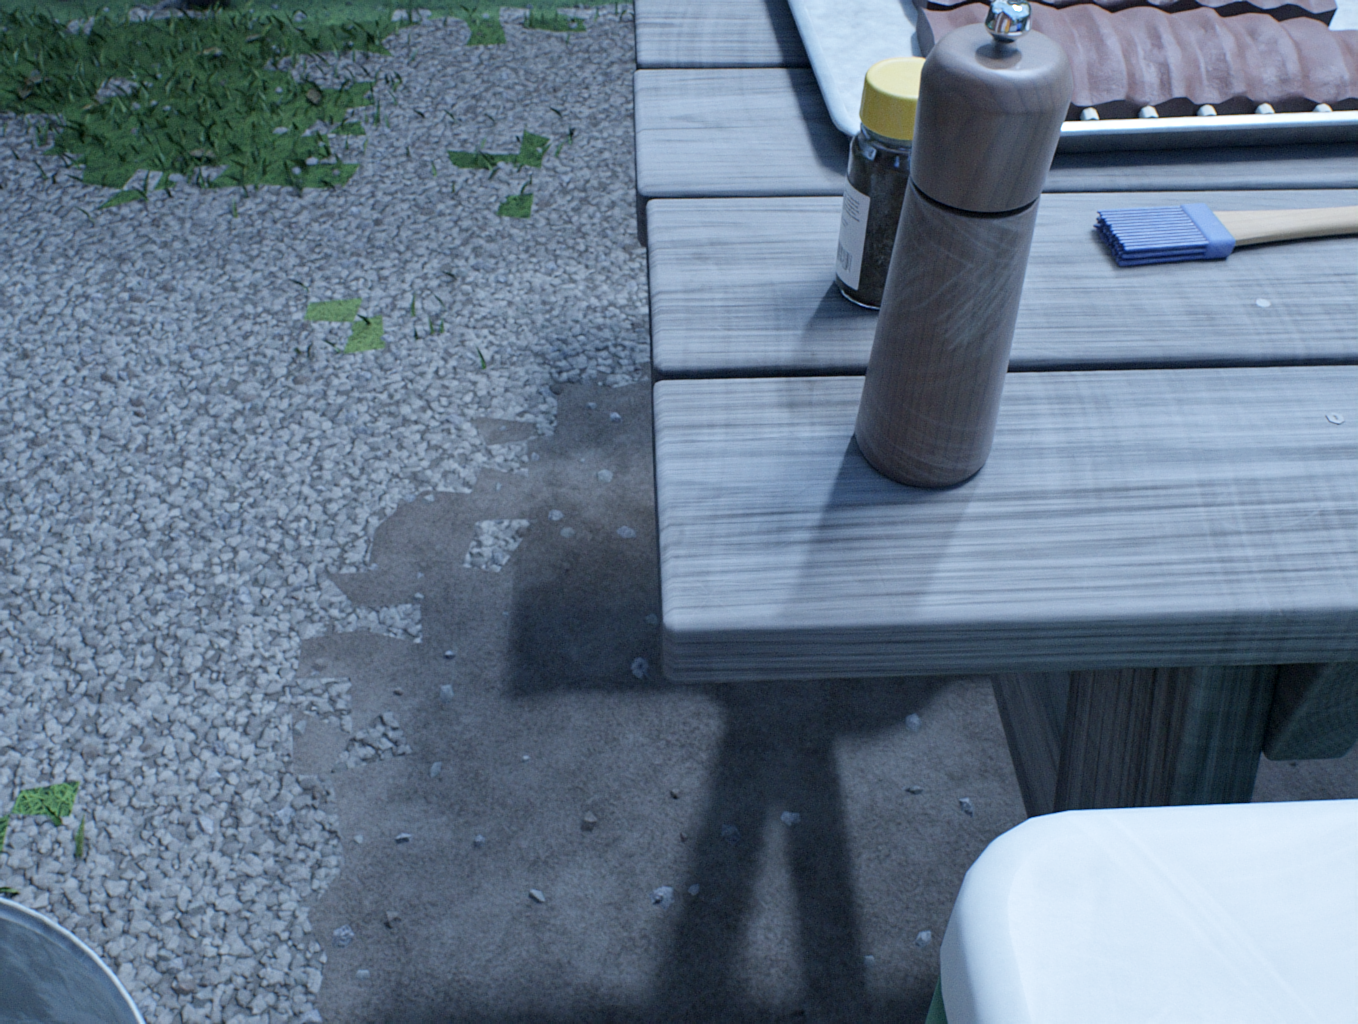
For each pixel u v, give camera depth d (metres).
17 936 0.872
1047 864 0.329
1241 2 0.747
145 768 1.247
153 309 1.784
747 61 0.728
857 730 1.294
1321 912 0.321
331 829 1.203
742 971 1.111
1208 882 0.326
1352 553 0.453
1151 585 0.441
